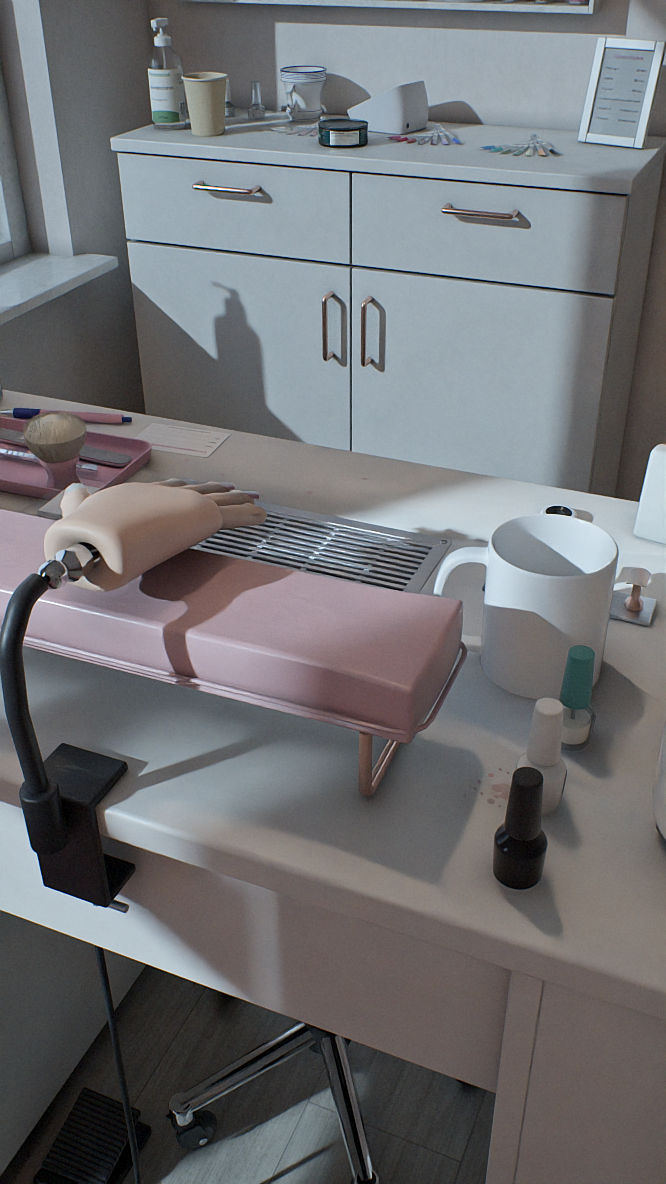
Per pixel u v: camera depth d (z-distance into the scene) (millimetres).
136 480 989
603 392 1832
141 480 989
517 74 1944
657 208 1964
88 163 2072
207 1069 1357
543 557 748
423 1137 1282
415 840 614
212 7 2097
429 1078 1345
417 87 1921
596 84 1816
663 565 859
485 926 563
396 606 639
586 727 669
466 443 1961
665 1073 583
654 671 744
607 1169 645
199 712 711
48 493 946
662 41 1745
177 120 1967
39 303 1899
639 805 636
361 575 853
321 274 1906
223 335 2047
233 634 617
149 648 631
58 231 2073
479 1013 646
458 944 573
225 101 2069
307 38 2057
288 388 2050
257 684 615
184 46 2158
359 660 595
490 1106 1313
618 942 554
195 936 722
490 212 1705
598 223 1681
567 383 1830
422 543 891
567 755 673
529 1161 672
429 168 1733
